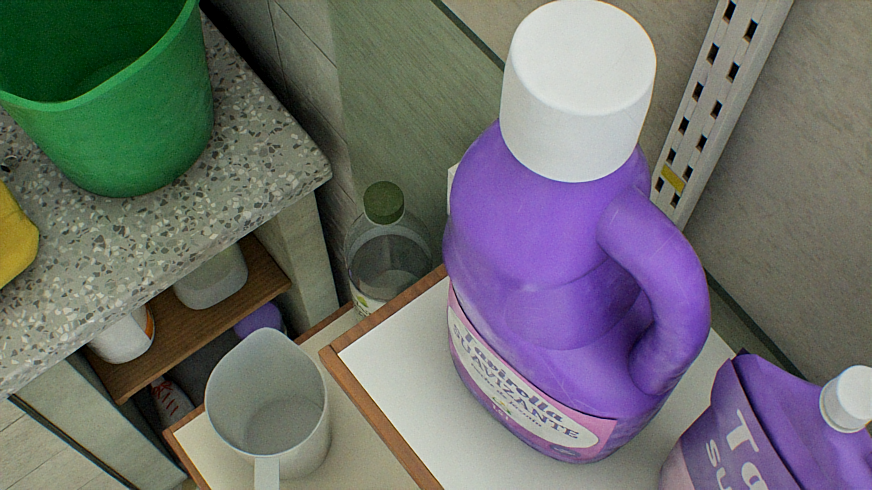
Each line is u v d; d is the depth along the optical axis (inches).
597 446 20.57
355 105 40.29
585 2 13.66
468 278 17.70
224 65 47.47
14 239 41.04
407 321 24.27
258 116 46.19
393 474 40.34
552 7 13.63
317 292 62.54
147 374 58.94
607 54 13.28
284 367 39.42
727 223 21.90
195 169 45.11
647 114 22.09
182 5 42.82
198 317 60.39
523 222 15.53
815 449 14.75
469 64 28.63
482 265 16.76
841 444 14.20
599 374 18.46
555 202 15.12
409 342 24.04
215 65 47.49
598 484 22.48
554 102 12.98
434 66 30.91
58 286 42.88
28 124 38.14
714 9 17.78
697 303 15.63
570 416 19.30
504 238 15.89
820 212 18.64
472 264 17.11
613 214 15.34
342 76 39.42
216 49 47.88
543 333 17.79
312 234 55.80
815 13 15.51
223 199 44.42
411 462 22.82
